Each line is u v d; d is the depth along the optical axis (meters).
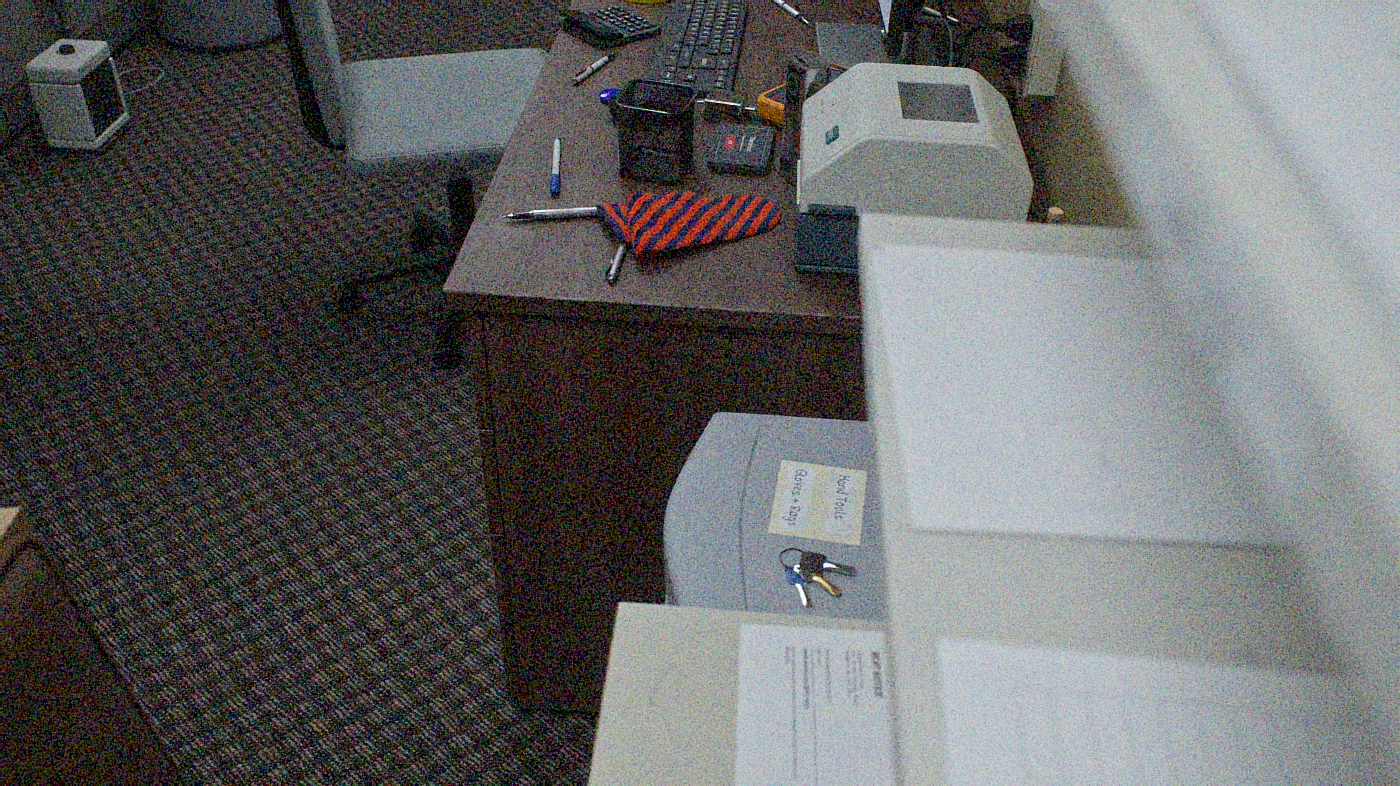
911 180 1.225
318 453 2.166
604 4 1.952
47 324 2.460
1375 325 0.129
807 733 0.797
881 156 1.211
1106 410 0.538
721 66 1.721
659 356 1.304
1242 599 0.450
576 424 1.371
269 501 2.062
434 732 1.696
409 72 2.380
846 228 1.265
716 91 1.617
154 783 0.831
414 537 2.003
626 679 0.835
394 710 1.723
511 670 1.652
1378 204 0.140
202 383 2.319
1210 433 0.527
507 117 2.250
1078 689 0.404
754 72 1.747
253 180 2.979
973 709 0.396
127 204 2.864
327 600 1.886
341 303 2.501
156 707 1.715
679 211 1.352
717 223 1.358
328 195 2.930
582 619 1.575
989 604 0.444
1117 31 0.202
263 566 1.940
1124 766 0.380
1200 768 0.380
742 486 1.147
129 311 2.506
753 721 0.803
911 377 0.553
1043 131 1.547
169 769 0.860
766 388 1.320
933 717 0.403
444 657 1.803
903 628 0.434
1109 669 0.411
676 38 1.801
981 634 0.432
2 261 2.645
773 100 1.582
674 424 1.361
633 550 1.490
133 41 3.662
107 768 0.775
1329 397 0.120
